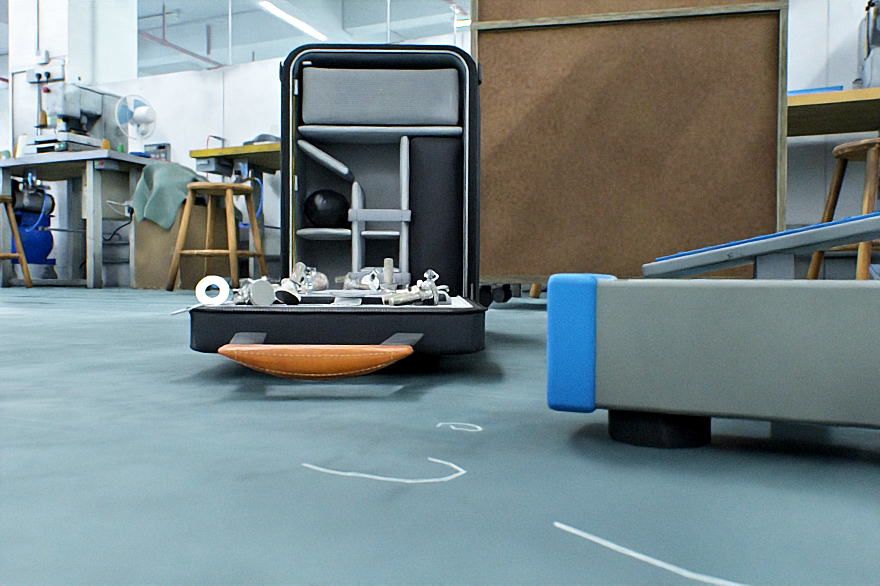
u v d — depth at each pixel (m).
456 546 0.168
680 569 0.156
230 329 0.446
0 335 0.768
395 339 0.417
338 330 0.447
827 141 3.192
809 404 0.242
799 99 2.628
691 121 1.447
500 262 1.532
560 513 0.192
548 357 0.276
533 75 1.511
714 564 0.158
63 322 0.996
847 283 0.237
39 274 4.996
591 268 1.493
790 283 0.244
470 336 0.453
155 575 0.151
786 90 1.399
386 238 0.845
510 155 1.524
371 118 0.815
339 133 0.823
